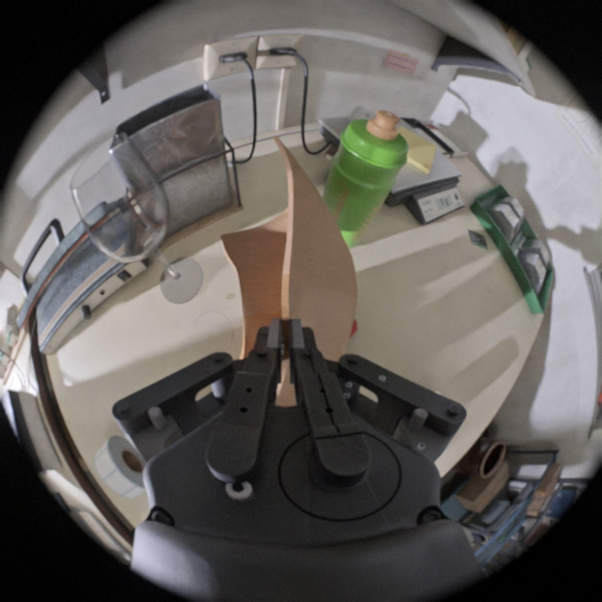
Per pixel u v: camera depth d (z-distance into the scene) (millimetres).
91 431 168
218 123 186
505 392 309
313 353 98
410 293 337
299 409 70
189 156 204
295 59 241
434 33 171
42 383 130
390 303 325
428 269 359
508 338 348
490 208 424
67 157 116
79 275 207
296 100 372
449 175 399
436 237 388
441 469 248
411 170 371
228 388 88
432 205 378
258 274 180
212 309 281
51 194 130
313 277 159
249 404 61
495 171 524
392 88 421
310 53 253
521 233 486
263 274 182
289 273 135
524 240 469
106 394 206
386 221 376
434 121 566
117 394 212
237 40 149
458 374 306
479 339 334
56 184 130
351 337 300
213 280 294
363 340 301
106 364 221
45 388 147
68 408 159
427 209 373
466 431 275
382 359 296
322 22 164
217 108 166
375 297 324
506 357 333
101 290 223
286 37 179
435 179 379
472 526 545
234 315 284
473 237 413
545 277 447
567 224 333
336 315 181
